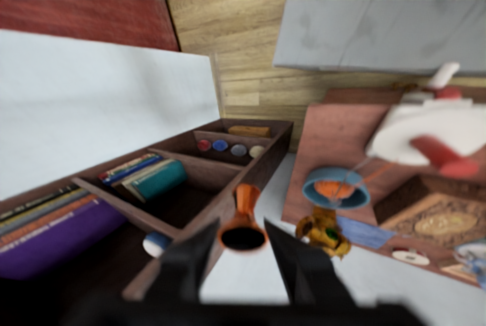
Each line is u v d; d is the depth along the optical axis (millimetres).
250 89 991
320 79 792
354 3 208
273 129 1030
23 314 315
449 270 352
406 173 270
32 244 327
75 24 610
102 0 655
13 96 391
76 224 385
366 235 419
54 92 448
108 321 63
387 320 61
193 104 924
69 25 598
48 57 421
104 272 441
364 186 266
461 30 186
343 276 417
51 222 359
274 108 1004
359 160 292
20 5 500
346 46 238
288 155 1086
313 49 258
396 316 62
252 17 749
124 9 724
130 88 613
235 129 1049
